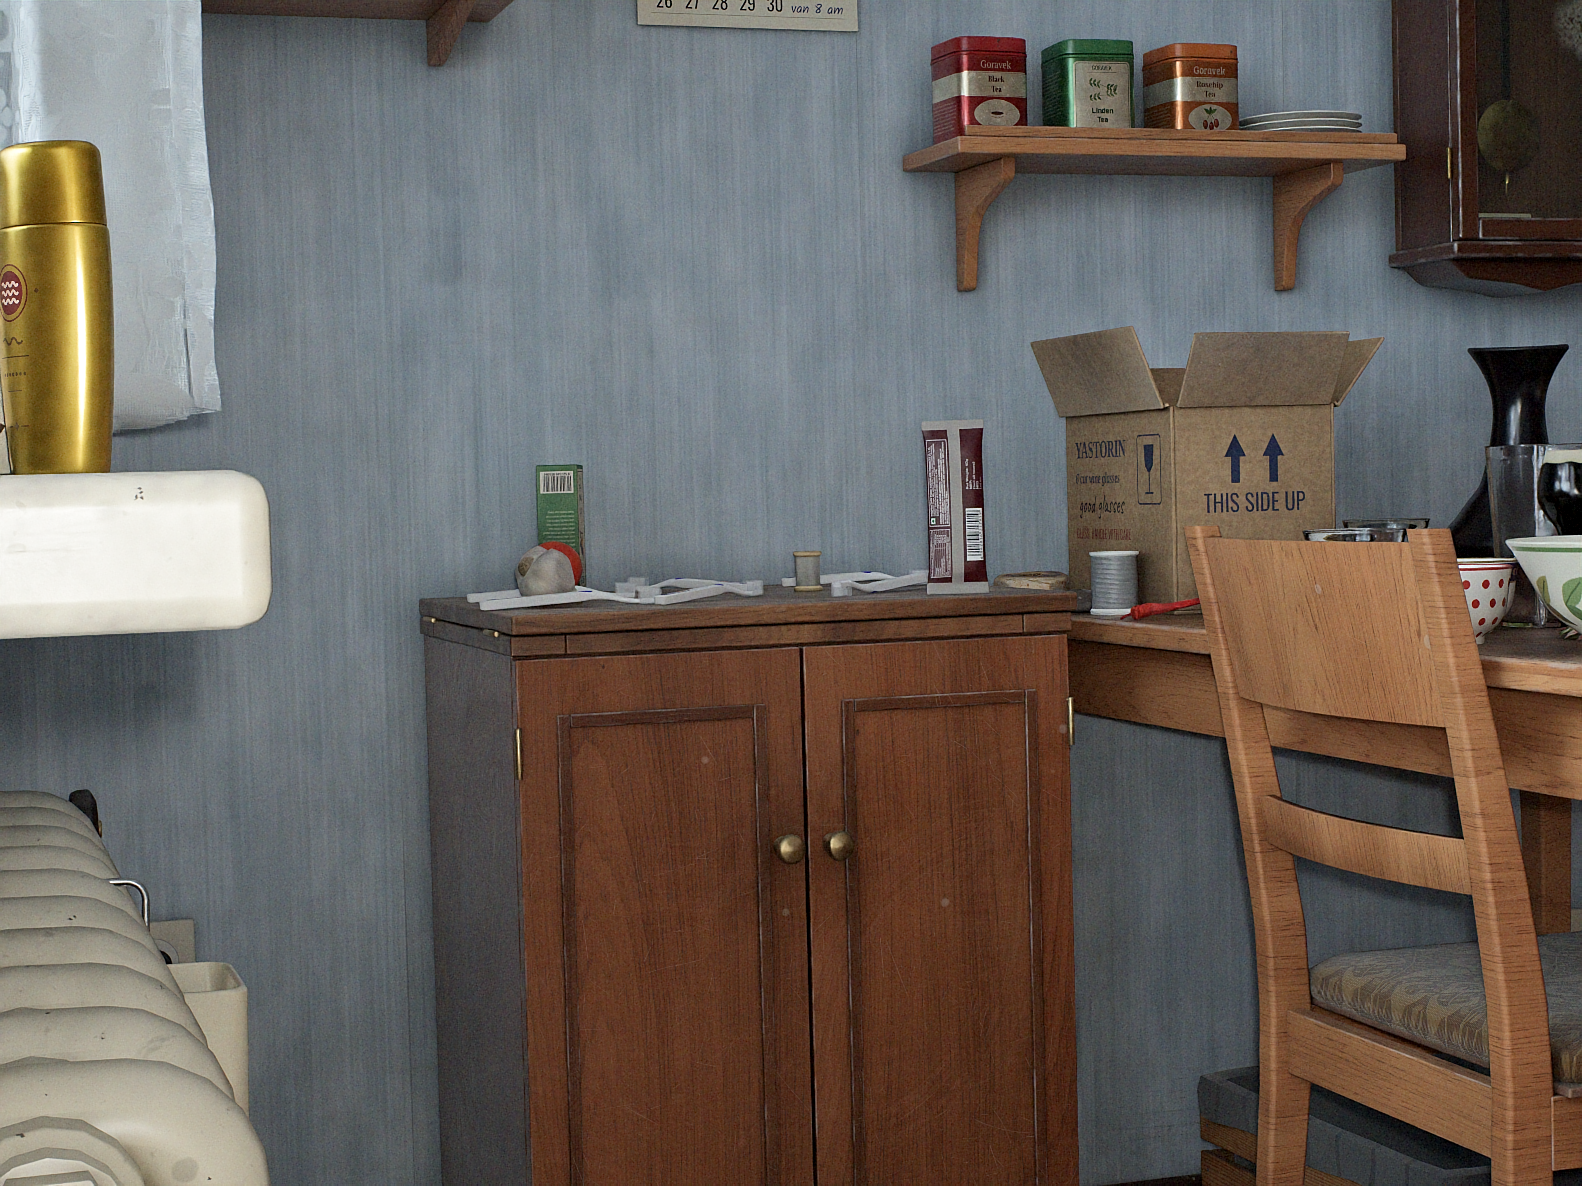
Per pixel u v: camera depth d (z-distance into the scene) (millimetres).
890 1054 2382
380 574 2682
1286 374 2533
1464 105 2917
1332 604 1940
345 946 2683
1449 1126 1957
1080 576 2754
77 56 1682
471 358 2705
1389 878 1960
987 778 2404
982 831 2404
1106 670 2619
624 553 2765
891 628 2367
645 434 2768
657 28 2758
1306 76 3008
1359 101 3031
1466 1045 1974
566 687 2273
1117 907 2964
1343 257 3031
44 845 1363
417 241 2683
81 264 791
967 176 2834
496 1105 2410
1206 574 2157
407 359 2684
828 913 2358
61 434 795
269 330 2638
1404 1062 2015
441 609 2552
